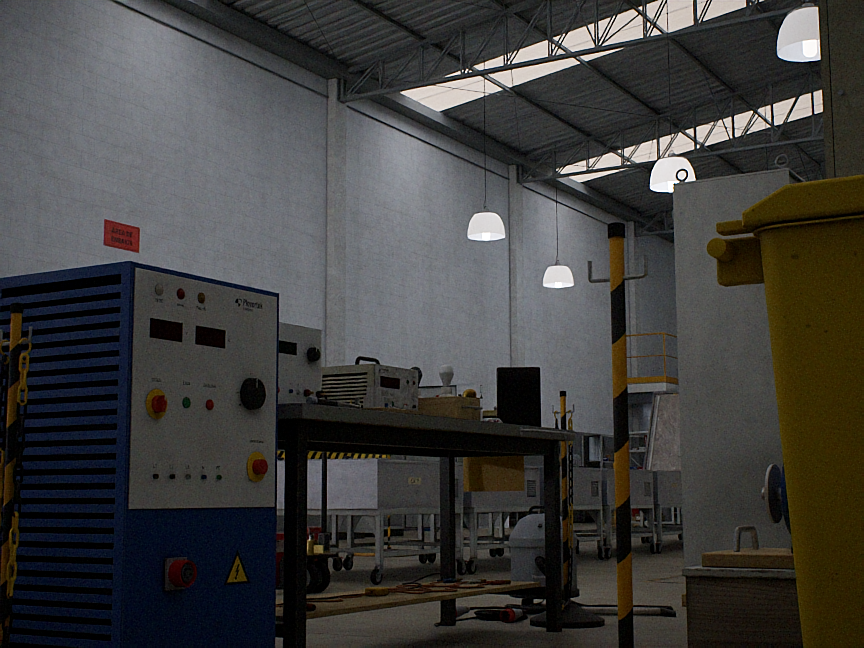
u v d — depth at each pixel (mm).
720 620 2216
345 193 19413
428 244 21745
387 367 4610
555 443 5253
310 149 18964
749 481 6163
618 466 2087
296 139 18679
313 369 4169
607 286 28379
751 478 6159
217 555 3344
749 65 21603
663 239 31679
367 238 20123
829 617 1607
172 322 3253
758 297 6241
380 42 18898
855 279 1615
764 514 6108
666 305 31525
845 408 1612
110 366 3735
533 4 17936
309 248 18762
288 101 18576
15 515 2908
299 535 3721
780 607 2165
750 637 2185
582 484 10680
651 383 28387
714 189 6420
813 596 1620
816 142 26230
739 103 23375
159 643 3137
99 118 15268
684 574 2253
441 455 5454
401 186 21121
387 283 20534
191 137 16678
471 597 6925
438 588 4860
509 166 24560
